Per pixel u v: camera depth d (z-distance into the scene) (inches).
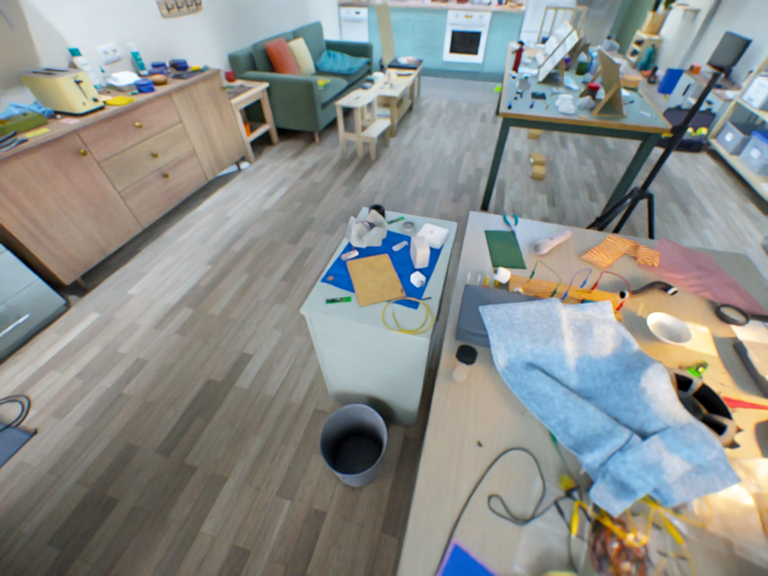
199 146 96.12
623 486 23.07
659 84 190.15
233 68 120.78
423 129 147.27
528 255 41.55
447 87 192.95
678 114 132.62
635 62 225.58
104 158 72.27
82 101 67.50
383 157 127.01
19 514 46.28
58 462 50.99
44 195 63.39
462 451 25.20
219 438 53.70
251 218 97.51
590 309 33.89
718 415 26.34
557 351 28.98
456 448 25.35
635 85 92.90
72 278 70.98
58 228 66.67
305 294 76.26
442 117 158.11
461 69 196.36
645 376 27.28
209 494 48.19
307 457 51.82
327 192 108.35
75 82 65.33
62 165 65.18
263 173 117.09
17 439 52.89
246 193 107.42
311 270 81.98
